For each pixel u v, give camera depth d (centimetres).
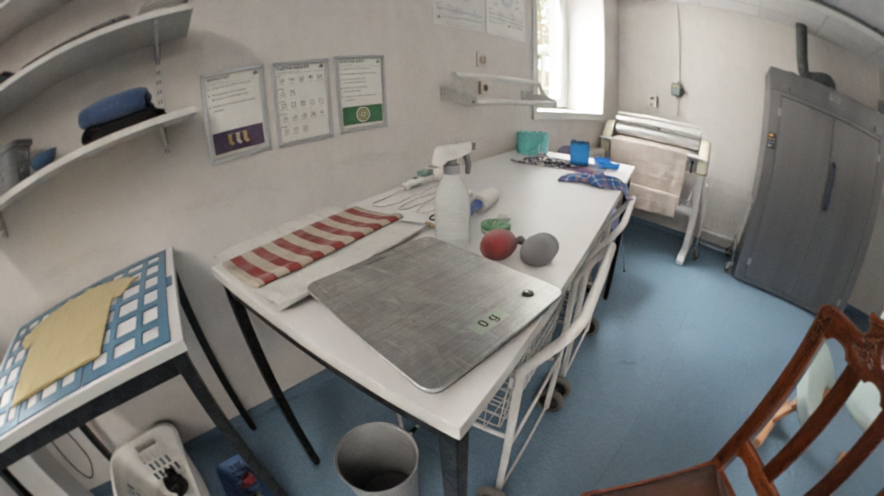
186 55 64.7
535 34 167.9
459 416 35.0
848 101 86.0
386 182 139.6
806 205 149.4
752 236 195.2
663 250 266.6
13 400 18.7
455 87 145.7
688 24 195.2
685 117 243.4
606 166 146.9
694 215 237.4
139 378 40.4
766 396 48.7
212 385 108.0
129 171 65.6
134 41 44.0
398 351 39.8
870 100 78.8
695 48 203.3
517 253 69.3
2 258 30.9
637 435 115.7
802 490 63.4
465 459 42.8
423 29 120.6
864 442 18.2
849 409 50.9
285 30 84.0
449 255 61.9
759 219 186.3
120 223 68.1
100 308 50.1
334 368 49.3
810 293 162.6
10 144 19.7
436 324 44.3
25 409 19.6
